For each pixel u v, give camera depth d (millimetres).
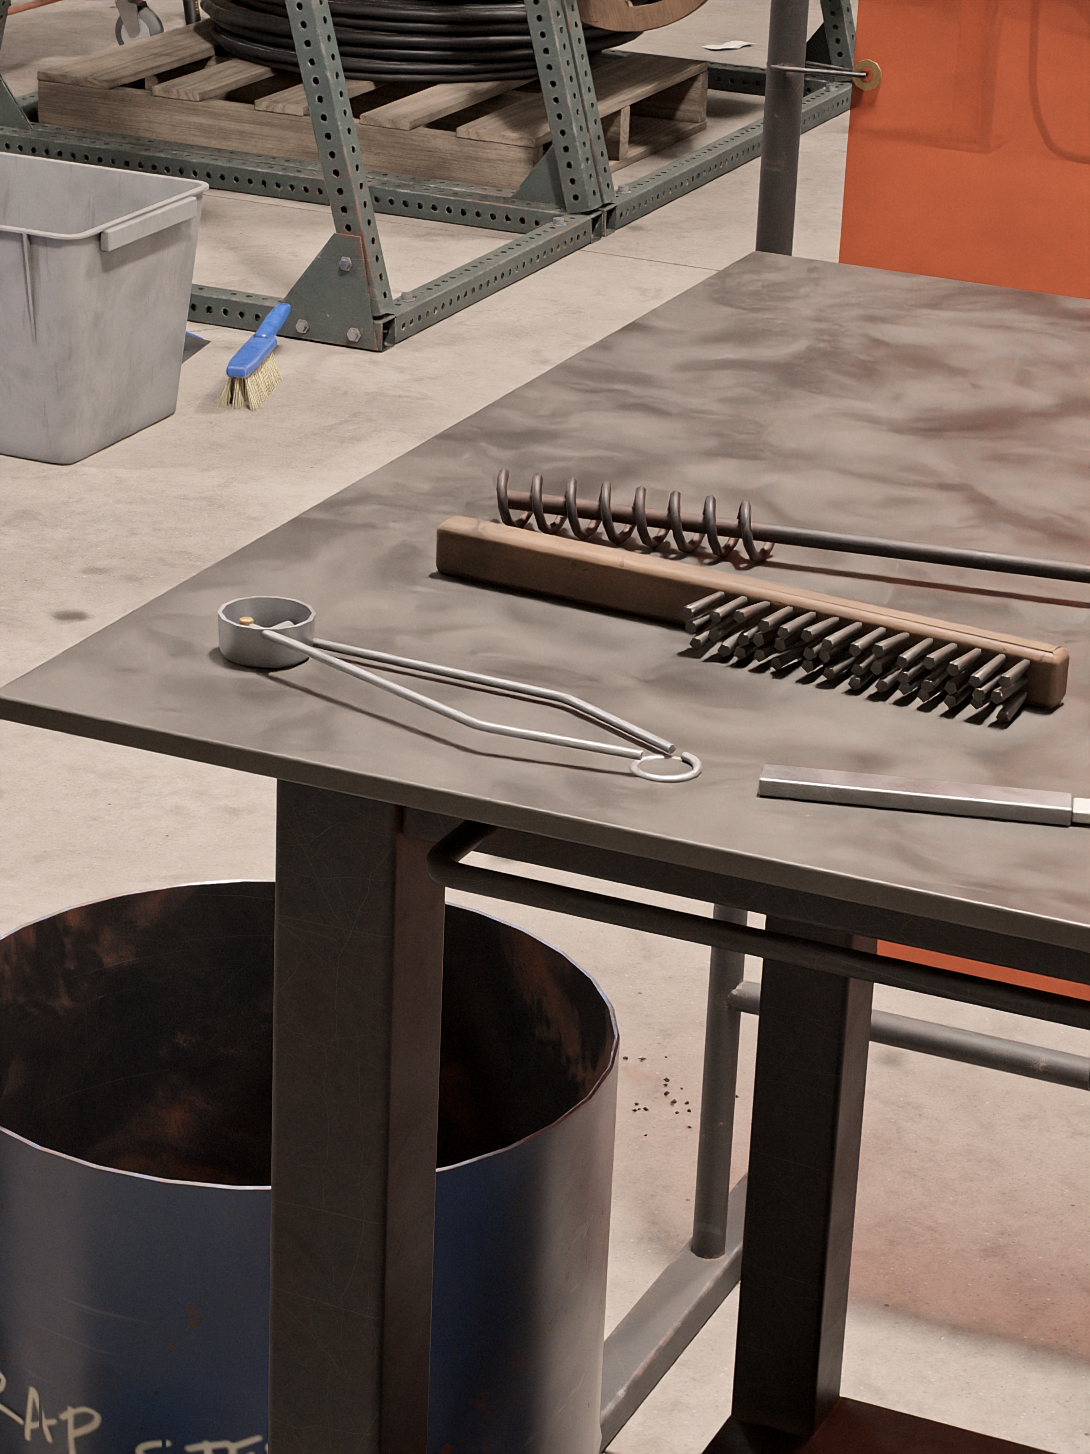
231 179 5770
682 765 1227
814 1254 1956
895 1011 3065
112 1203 1895
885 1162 2812
